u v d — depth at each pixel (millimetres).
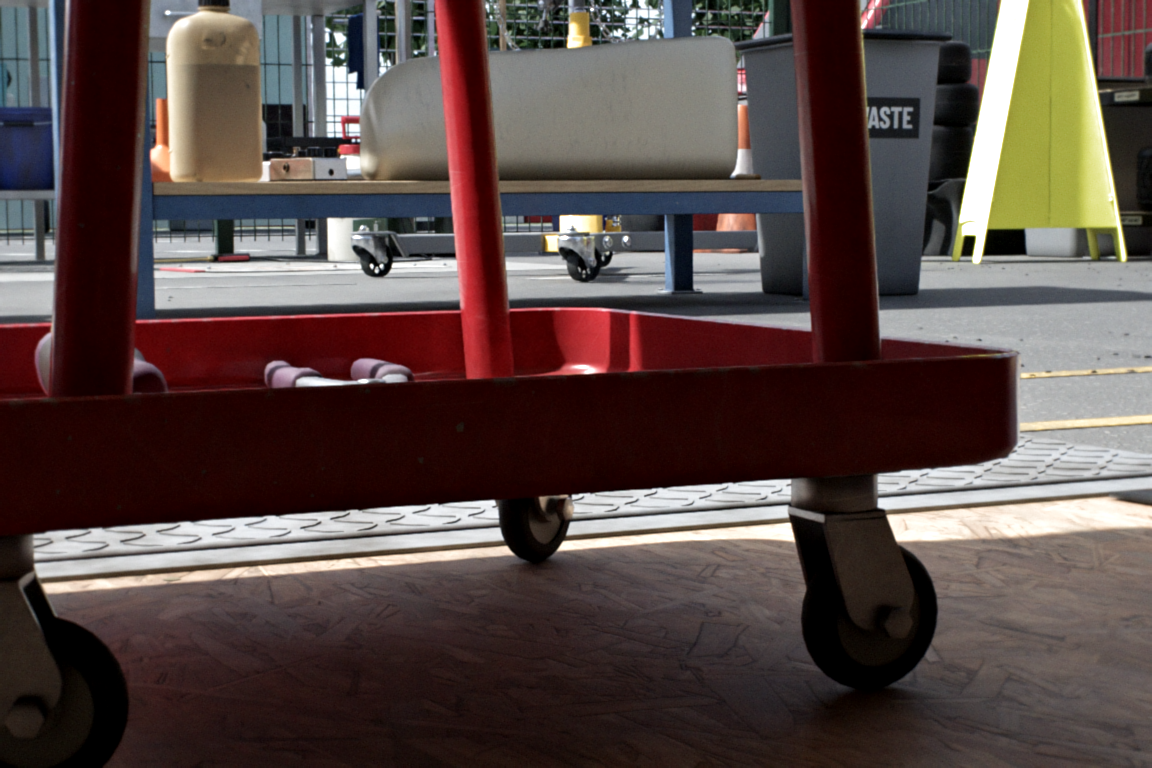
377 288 4142
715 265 5514
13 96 15395
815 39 623
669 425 592
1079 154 5455
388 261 4805
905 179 3566
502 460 571
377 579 889
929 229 6352
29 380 868
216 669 718
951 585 863
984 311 3042
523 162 3164
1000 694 670
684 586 866
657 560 930
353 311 3220
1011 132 5430
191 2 6327
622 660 726
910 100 3548
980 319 2834
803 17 624
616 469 586
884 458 623
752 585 867
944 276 4518
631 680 695
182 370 894
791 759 594
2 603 549
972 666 711
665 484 595
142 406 529
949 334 2516
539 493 579
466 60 902
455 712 653
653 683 691
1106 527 1012
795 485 664
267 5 6745
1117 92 5673
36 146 6293
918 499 1094
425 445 562
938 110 6641
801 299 3484
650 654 735
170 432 533
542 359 962
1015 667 709
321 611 820
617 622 792
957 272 4771
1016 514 1057
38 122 6282
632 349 925
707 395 596
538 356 962
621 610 816
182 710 659
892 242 3572
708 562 924
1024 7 5409
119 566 911
